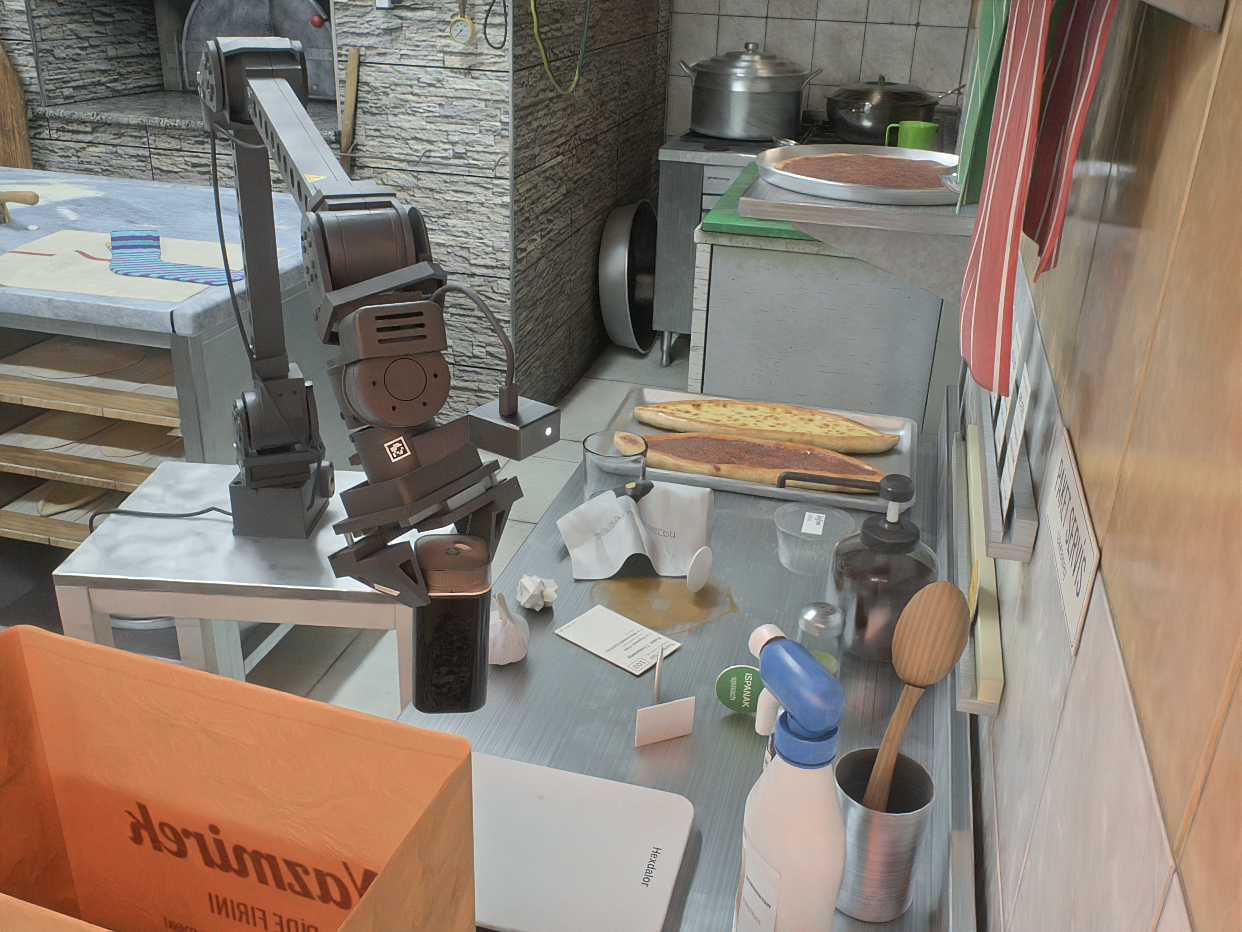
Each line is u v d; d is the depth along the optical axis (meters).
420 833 0.442
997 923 0.701
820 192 1.269
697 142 4.216
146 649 2.266
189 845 0.575
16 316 2.002
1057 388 0.764
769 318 2.861
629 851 0.854
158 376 2.217
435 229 3.433
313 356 2.426
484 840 0.859
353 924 0.399
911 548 1.099
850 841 0.799
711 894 0.841
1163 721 0.407
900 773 0.839
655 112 4.960
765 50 4.920
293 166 0.840
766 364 2.912
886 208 1.230
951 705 0.931
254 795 0.543
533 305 3.662
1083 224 0.753
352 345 0.677
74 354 2.304
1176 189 0.502
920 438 1.647
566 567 1.273
